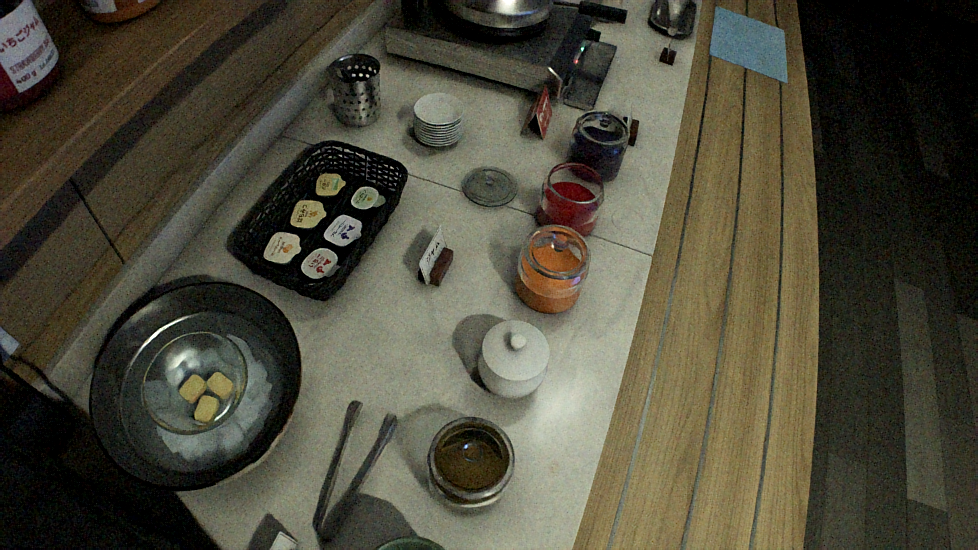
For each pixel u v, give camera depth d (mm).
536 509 598
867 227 2081
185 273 744
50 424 595
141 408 592
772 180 1001
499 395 650
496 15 924
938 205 2211
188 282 736
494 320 733
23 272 521
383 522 581
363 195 815
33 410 563
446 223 820
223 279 743
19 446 394
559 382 688
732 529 637
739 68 1219
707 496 661
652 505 653
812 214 959
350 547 562
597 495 659
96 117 352
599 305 756
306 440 626
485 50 957
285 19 825
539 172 892
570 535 583
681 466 683
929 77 2902
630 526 638
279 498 586
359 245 721
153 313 603
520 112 976
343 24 997
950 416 1602
